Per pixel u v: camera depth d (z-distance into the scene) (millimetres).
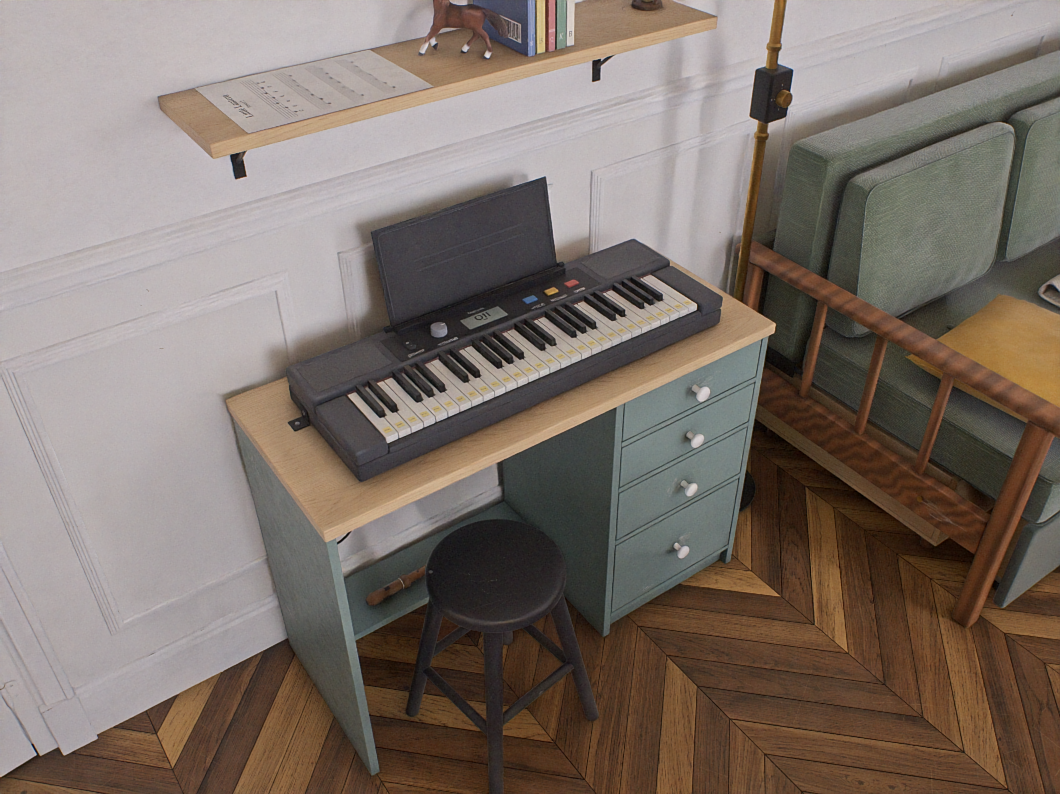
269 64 1539
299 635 2046
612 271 1962
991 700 2067
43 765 1967
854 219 2162
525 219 1891
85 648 1911
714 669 2135
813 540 2436
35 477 1663
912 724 2023
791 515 2505
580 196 2073
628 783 1925
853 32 2308
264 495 1810
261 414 1736
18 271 1467
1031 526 2047
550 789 1916
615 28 1694
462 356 1737
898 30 2381
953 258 2390
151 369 1682
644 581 2185
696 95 2111
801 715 2042
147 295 1615
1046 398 2007
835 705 2062
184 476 1835
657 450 1949
